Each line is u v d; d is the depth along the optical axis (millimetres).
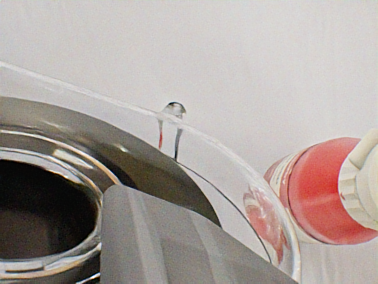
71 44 253
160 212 65
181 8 262
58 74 251
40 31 252
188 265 56
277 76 264
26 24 251
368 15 274
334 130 264
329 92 266
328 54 269
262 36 266
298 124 262
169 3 262
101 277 55
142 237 56
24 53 250
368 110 268
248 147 258
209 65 260
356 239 195
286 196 212
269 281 61
